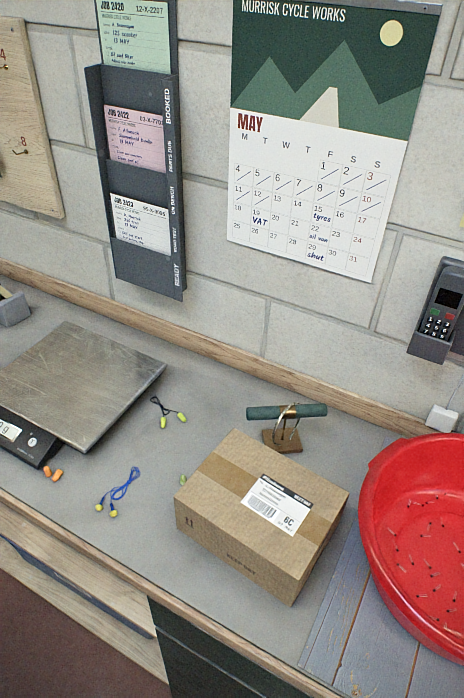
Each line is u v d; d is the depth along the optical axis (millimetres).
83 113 964
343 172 766
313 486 805
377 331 923
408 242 789
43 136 1028
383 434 1030
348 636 729
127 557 815
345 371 1025
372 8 616
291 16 669
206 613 751
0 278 1437
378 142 713
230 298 1065
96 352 1137
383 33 627
